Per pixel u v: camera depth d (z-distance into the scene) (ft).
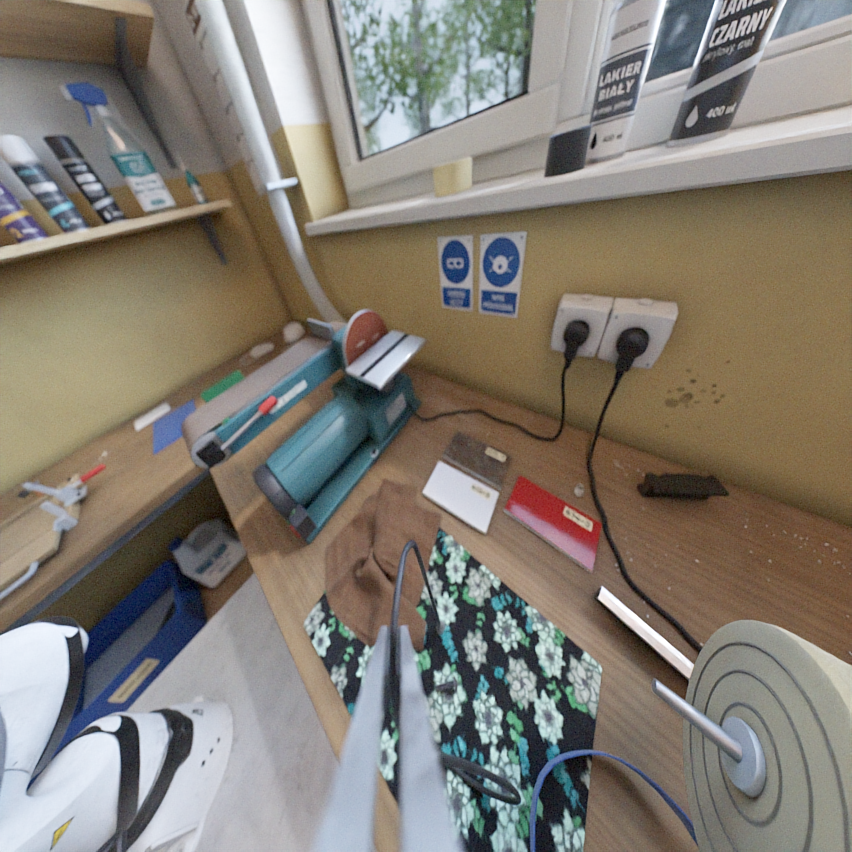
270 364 1.773
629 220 1.157
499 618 1.150
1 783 0.720
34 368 2.674
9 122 2.260
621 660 0.995
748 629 0.552
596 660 1.008
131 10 2.093
